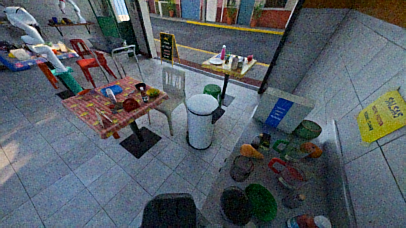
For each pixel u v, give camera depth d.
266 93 0.707
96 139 1.802
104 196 1.303
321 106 1.003
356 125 0.585
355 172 0.482
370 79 0.652
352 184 0.472
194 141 1.621
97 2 3.976
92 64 2.578
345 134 0.620
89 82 2.936
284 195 0.519
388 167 0.398
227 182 0.546
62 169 1.494
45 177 1.431
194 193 1.334
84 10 3.823
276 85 2.588
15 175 1.446
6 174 1.453
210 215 0.464
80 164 1.539
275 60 2.298
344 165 0.540
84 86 2.804
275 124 0.775
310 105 0.630
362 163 0.474
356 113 0.617
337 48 1.339
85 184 1.382
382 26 0.795
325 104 0.958
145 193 1.326
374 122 0.508
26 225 1.152
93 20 4.049
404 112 0.429
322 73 1.380
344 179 0.496
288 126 0.733
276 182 0.554
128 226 1.142
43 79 2.948
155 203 0.112
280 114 0.723
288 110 0.686
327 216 0.478
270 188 0.536
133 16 3.684
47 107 2.266
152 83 3.011
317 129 0.707
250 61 2.120
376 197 0.389
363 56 0.815
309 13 1.848
